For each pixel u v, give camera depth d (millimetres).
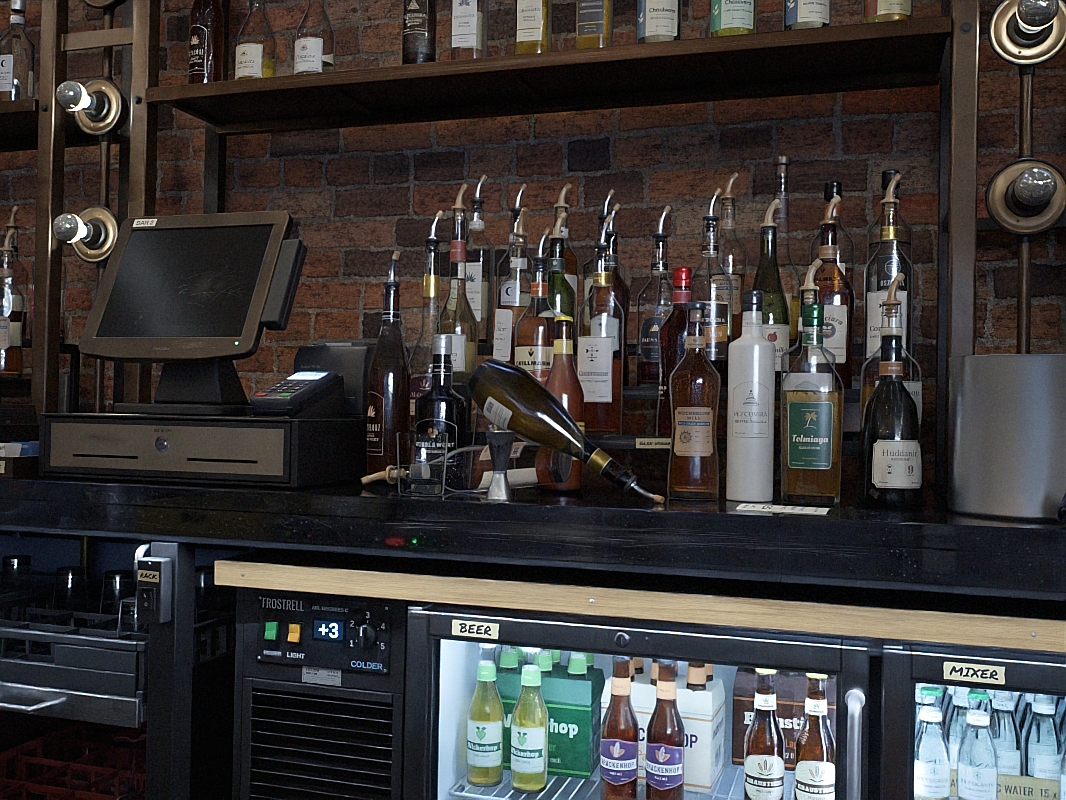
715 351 1817
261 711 1695
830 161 2085
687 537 1358
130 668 1742
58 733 2207
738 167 2141
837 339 1764
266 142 2480
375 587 1570
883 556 1284
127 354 1817
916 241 2033
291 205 2456
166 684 1630
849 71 1975
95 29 2638
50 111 2267
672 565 1363
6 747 2108
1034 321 1967
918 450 1471
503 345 1919
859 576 1292
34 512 1678
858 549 1293
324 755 1653
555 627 1491
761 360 1533
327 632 1646
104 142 2299
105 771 2050
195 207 2537
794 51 1872
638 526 1378
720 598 1413
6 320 2307
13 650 2049
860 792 1361
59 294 2292
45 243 2264
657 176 2192
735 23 1878
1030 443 1330
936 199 2024
